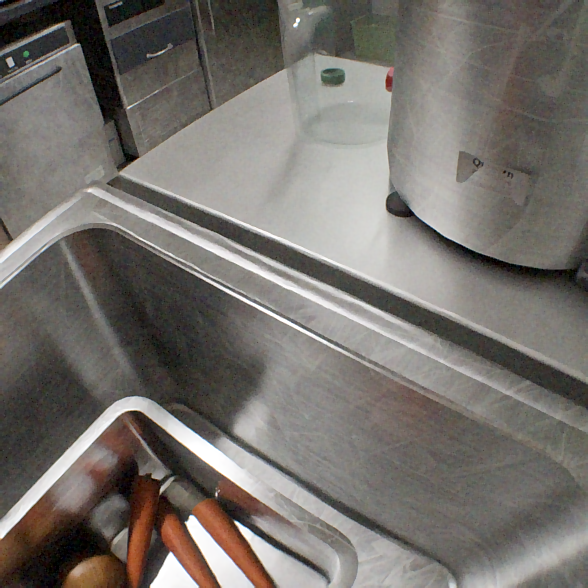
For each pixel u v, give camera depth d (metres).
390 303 0.310
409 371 0.260
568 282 0.289
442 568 0.411
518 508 0.263
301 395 0.349
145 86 1.979
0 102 1.346
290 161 0.413
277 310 0.299
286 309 0.299
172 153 0.446
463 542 0.350
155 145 2.189
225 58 2.249
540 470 0.227
